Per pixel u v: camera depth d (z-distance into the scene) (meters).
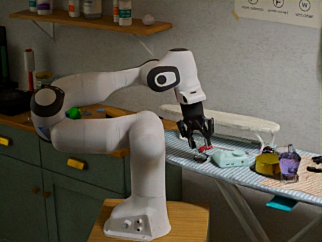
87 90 2.208
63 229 3.036
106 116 3.031
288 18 2.518
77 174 2.855
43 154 2.955
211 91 2.837
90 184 2.824
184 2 2.788
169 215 2.362
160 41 2.924
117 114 2.950
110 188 2.756
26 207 3.160
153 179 2.155
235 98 2.774
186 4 2.785
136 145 2.047
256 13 2.597
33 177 3.059
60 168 2.912
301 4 2.467
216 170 2.326
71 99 2.205
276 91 2.646
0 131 3.102
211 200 3.006
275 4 2.534
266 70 2.646
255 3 2.586
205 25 2.759
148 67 2.292
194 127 2.348
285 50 2.569
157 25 2.810
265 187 2.194
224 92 2.799
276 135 2.704
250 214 2.513
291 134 2.660
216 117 2.516
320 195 2.115
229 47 2.720
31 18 3.106
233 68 2.738
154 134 2.051
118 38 3.064
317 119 2.569
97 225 2.301
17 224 3.249
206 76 2.831
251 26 2.629
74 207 2.942
